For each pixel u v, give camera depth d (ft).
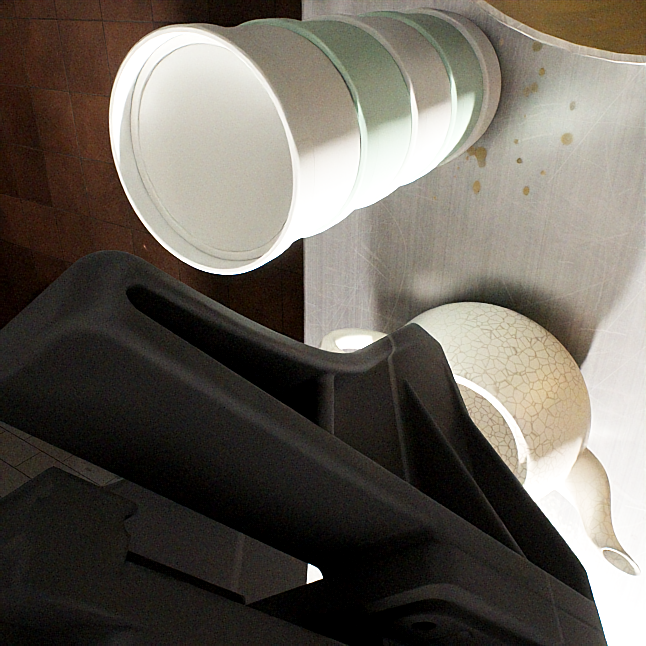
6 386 0.189
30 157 7.076
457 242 1.257
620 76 0.990
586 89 1.024
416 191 1.265
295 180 0.594
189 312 0.204
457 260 1.273
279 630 0.204
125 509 0.182
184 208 0.726
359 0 1.181
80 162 6.601
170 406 0.195
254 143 0.635
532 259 1.184
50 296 0.191
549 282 1.182
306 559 0.275
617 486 1.264
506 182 1.156
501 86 1.096
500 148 1.138
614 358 1.168
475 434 0.456
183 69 0.644
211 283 6.167
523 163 1.125
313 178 0.612
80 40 5.900
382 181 0.794
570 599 0.315
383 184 0.810
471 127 1.000
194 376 0.187
